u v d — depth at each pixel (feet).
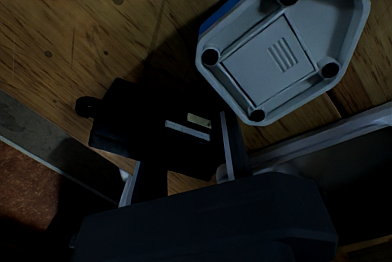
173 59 0.455
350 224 0.651
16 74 0.478
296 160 0.508
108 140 0.420
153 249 0.289
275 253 0.247
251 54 0.339
